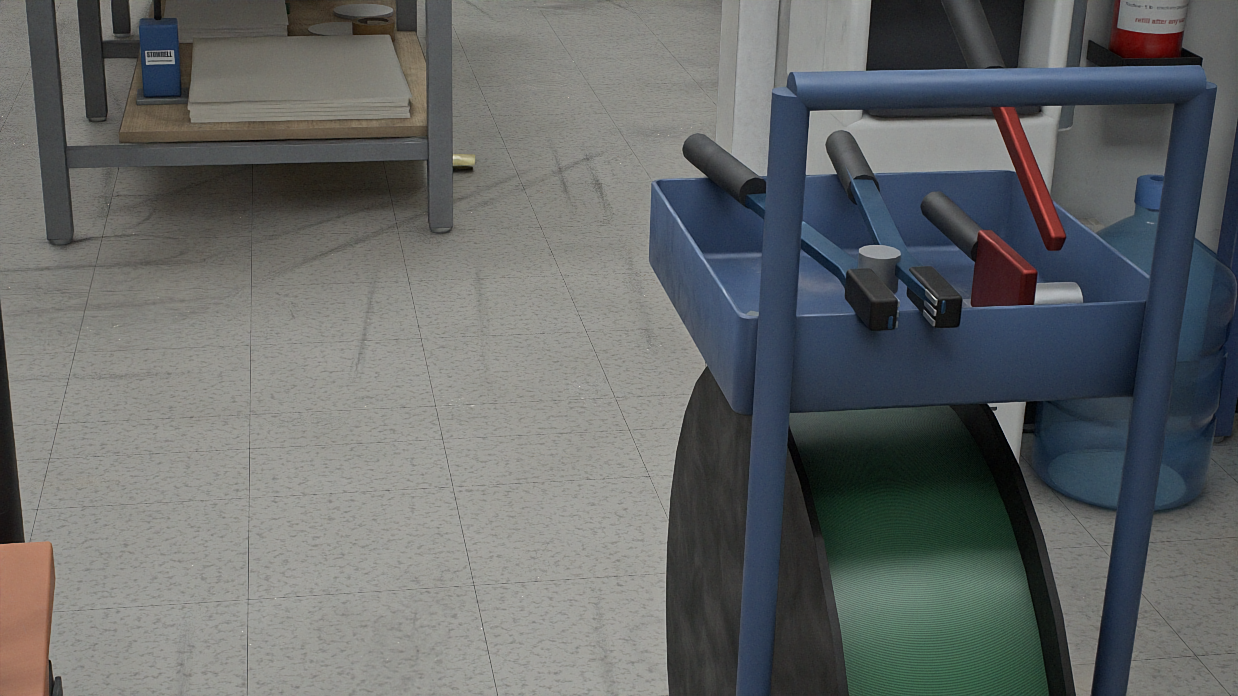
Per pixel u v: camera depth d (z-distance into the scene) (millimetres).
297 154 3843
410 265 3761
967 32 1429
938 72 1121
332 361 3286
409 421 3059
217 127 3858
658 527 2736
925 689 1274
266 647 2400
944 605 1299
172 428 3010
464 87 5108
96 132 4599
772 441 1186
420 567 2606
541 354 3342
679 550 1733
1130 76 1139
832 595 1260
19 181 4211
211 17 4619
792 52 2729
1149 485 1248
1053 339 1224
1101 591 2594
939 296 1164
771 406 1177
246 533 2685
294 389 3168
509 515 2759
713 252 1481
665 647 2425
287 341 3367
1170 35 2776
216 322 3444
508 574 2594
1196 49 2922
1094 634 2485
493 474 2885
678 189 1456
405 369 3262
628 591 2559
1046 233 1304
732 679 1540
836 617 1252
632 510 2784
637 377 3256
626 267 3784
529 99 5006
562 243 3912
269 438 2985
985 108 2512
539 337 3418
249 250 3819
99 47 4618
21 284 3601
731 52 2824
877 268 1221
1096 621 2517
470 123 4767
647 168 4437
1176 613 2542
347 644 2412
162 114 3940
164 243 3845
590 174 4379
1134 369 1244
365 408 3103
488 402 3139
